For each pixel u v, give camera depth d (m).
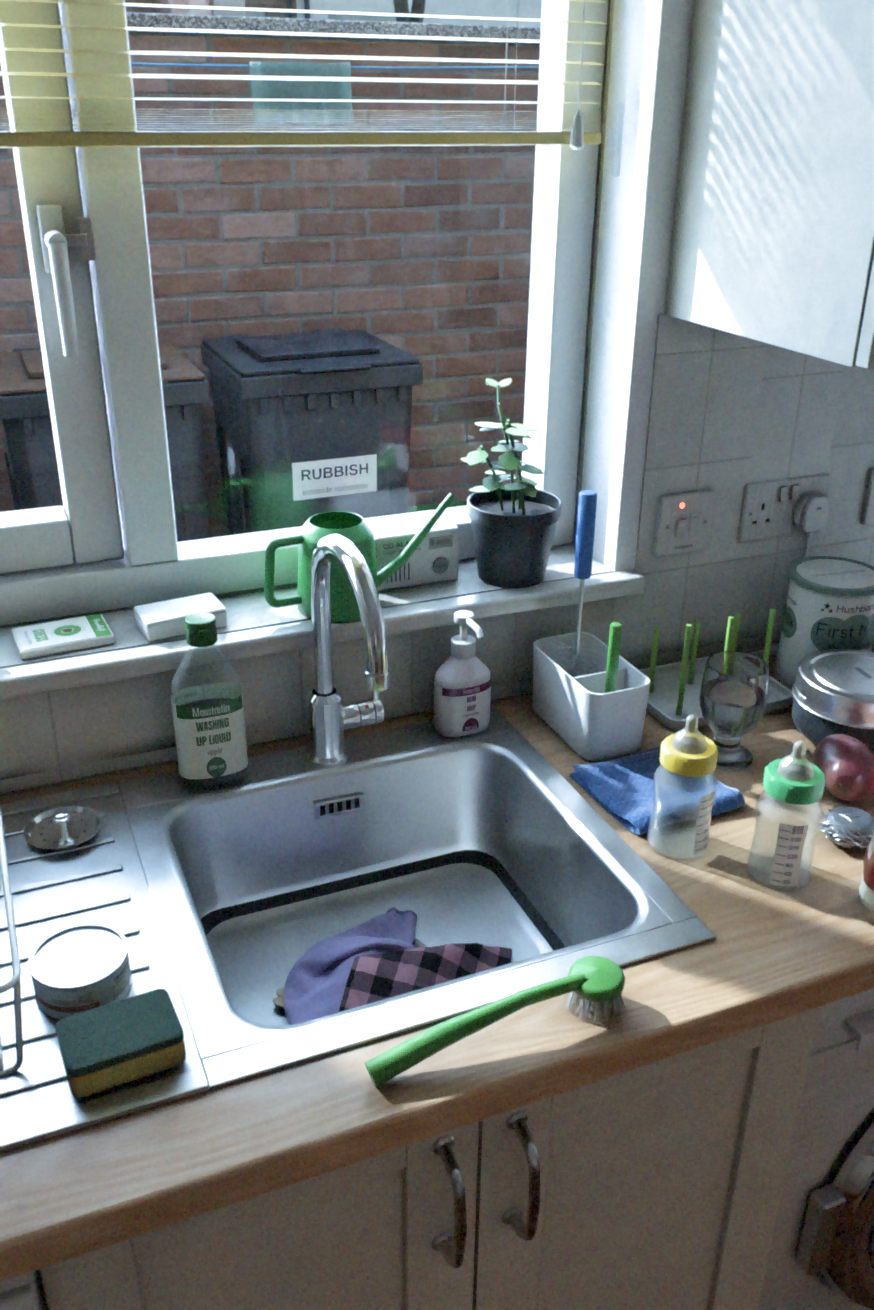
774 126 1.174
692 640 1.645
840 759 1.296
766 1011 1.042
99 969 1.002
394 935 1.346
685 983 1.048
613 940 1.109
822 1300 1.443
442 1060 0.962
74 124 1.207
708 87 1.261
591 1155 1.108
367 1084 0.937
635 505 1.512
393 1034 0.986
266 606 1.424
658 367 1.434
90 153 1.190
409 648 1.462
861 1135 1.330
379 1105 0.918
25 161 1.190
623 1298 1.238
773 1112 1.187
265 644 1.344
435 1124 0.928
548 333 1.490
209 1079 0.936
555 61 1.296
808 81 1.119
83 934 1.044
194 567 1.424
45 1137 0.884
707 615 1.637
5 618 1.358
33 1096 0.921
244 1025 0.991
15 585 1.346
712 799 1.198
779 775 1.140
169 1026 0.944
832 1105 1.261
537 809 1.348
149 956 1.073
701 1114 1.152
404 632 1.415
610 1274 1.208
